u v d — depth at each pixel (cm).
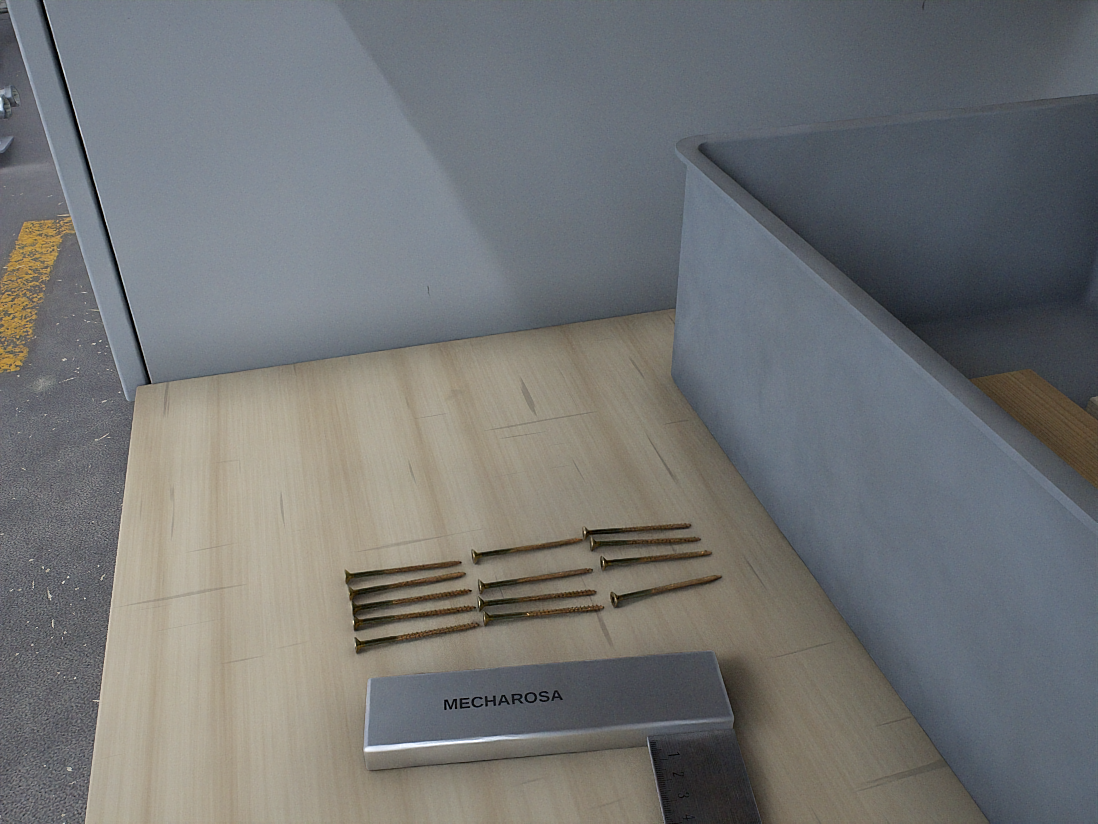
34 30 55.8
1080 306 76.3
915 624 43.7
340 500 58.7
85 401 101.9
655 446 63.0
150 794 42.5
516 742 43.1
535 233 71.3
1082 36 74.7
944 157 65.7
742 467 59.4
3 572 81.0
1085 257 74.3
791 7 67.1
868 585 47.1
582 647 49.2
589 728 43.2
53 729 68.1
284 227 65.9
